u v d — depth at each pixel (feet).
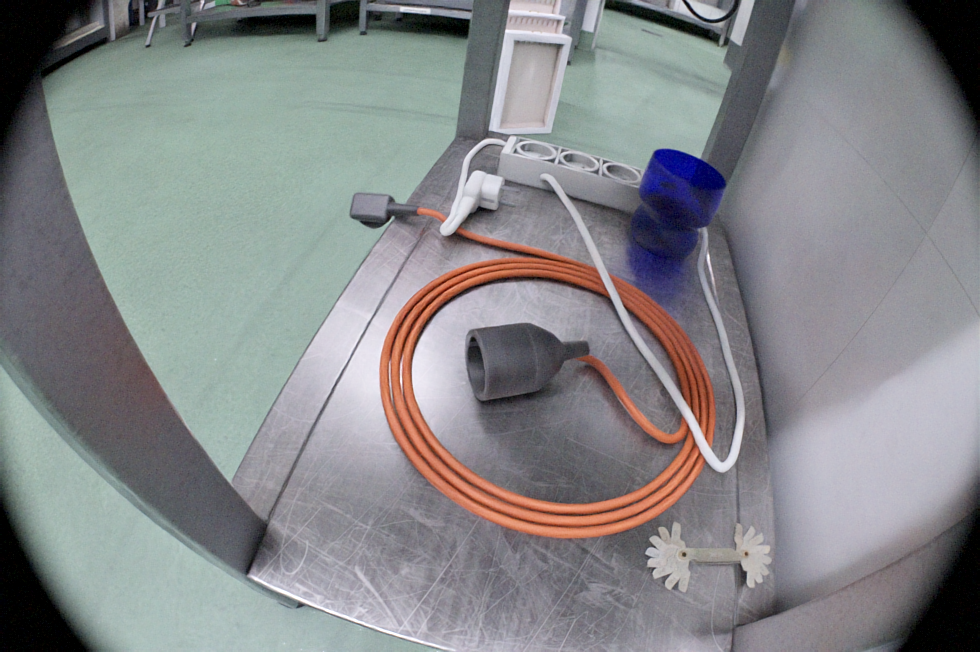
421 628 0.702
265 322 1.837
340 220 2.381
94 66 5.125
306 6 4.763
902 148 0.735
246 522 0.697
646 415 1.105
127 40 6.541
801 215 1.265
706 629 0.731
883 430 0.702
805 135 1.267
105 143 2.891
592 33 6.046
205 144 2.886
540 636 0.717
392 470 0.922
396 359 1.093
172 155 2.752
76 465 1.182
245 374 1.646
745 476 1.006
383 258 1.367
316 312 1.919
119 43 6.431
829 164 1.104
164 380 1.544
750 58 1.449
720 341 1.328
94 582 0.920
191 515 0.519
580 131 3.676
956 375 0.515
